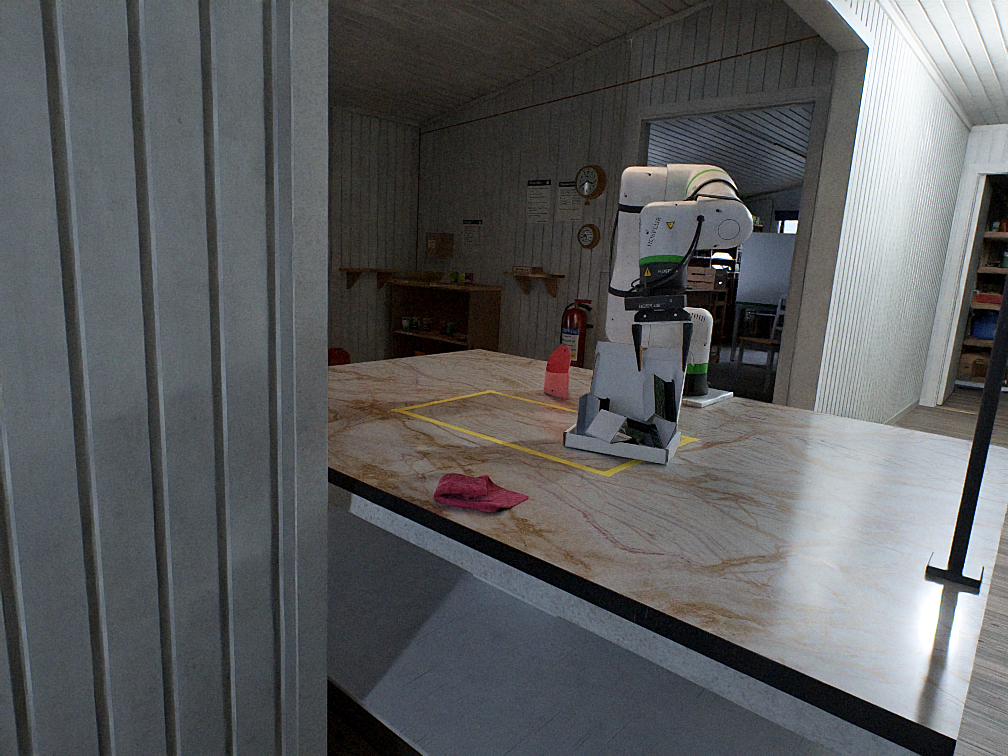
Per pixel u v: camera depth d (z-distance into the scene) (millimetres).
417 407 1623
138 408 826
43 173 711
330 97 4557
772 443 1470
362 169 4912
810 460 1355
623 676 1394
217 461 926
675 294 1375
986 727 1637
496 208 4795
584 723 1247
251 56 858
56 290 738
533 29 3773
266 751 1068
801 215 3379
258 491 975
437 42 3842
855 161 2985
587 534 933
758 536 959
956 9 2977
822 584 823
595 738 1210
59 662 808
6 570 754
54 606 792
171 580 899
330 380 1886
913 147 3856
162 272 820
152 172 792
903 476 1282
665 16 3744
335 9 3367
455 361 2326
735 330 7593
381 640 1474
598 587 793
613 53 4009
